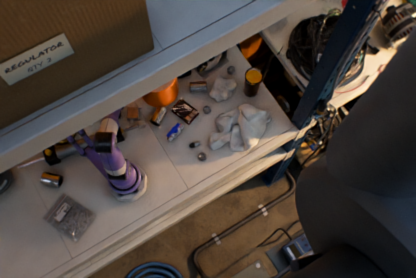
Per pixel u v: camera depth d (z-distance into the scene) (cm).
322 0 197.9
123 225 176.4
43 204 179.0
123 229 175.9
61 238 175.0
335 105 183.4
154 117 185.0
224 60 197.6
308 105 167.1
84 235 175.3
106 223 176.6
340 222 47.9
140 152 185.3
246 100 192.2
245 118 185.1
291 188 273.4
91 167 183.5
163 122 189.3
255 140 184.3
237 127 185.1
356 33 120.6
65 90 75.0
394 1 197.5
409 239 37.3
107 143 137.0
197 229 268.6
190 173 182.6
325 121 289.1
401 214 38.2
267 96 192.7
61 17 60.1
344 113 259.8
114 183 164.8
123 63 77.7
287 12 86.8
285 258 170.9
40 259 172.7
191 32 80.3
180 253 264.5
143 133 187.8
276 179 273.0
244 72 196.2
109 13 64.5
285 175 278.5
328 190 46.1
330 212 49.0
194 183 181.4
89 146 173.4
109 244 174.3
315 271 47.6
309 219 57.3
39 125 75.0
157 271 259.5
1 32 56.8
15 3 54.2
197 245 265.8
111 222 176.8
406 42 28.6
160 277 258.4
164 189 180.7
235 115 185.8
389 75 30.6
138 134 187.7
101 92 76.8
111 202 179.1
